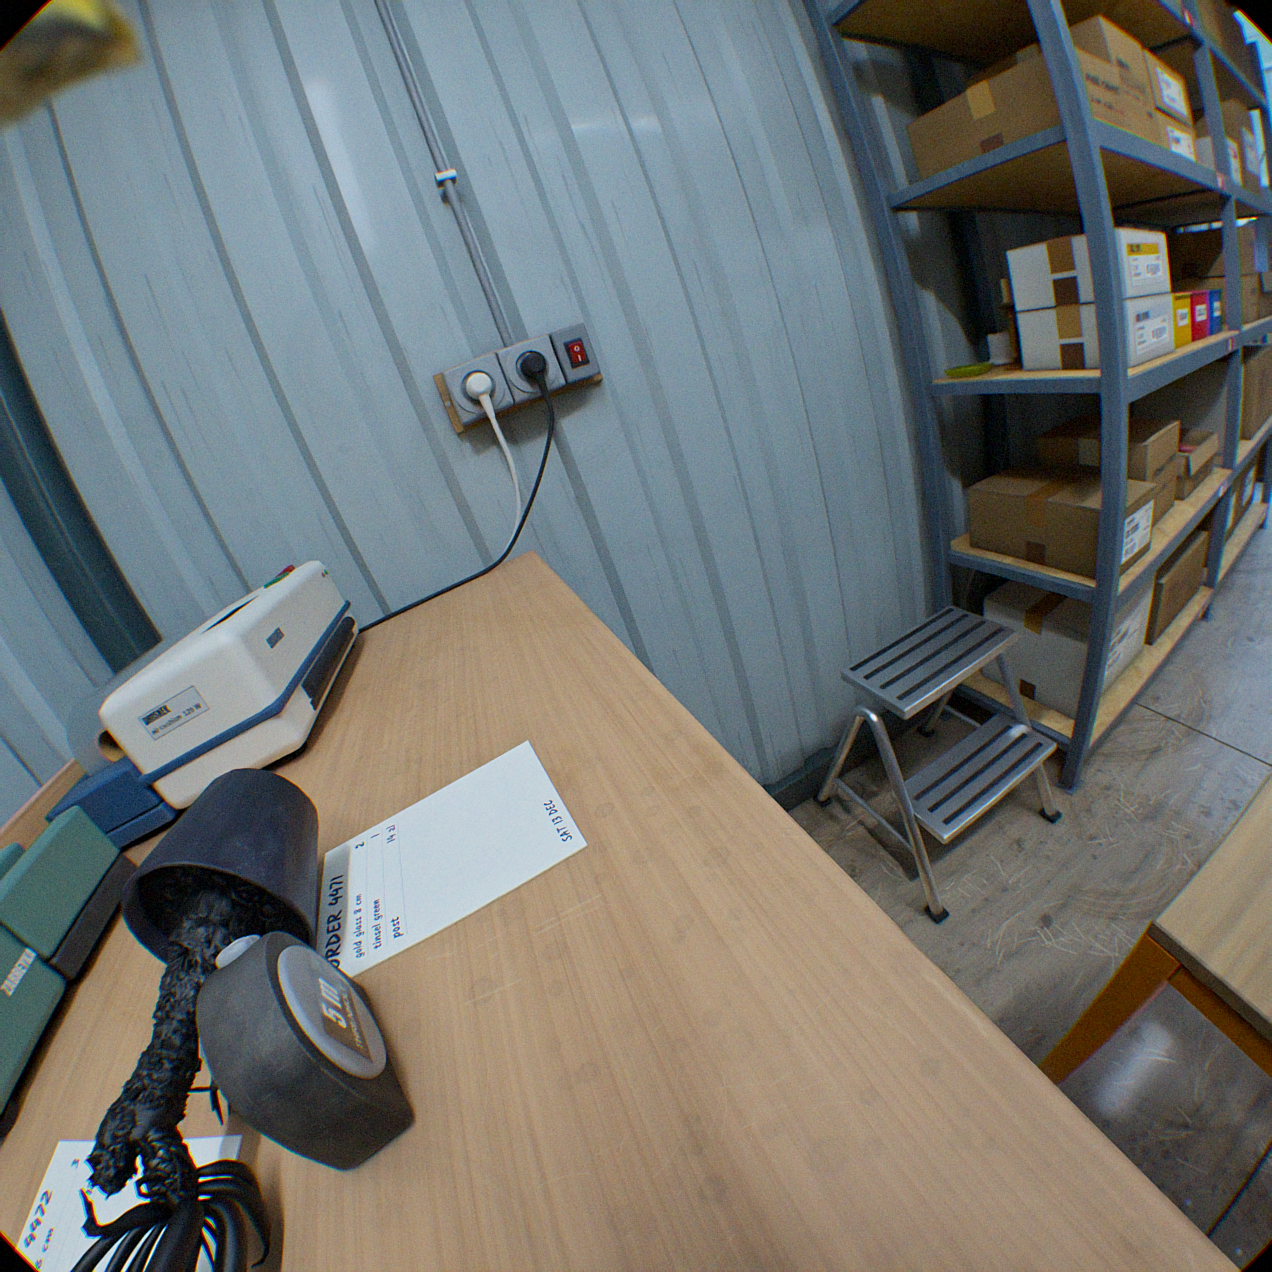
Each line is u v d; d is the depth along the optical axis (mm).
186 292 501
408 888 219
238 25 361
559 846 217
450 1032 149
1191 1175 303
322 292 584
